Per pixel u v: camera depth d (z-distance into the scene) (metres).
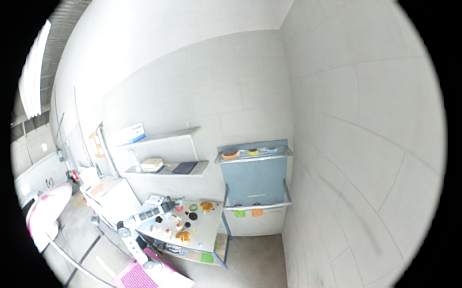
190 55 0.860
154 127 1.136
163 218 1.147
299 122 0.819
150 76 0.956
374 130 0.188
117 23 0.692
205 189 1.317
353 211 0.254
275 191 1.189
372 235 0.122
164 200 1.451
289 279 0.711
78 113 1.316
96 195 1.010
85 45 0.767
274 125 0.983
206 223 1.076
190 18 0.723
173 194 1.438
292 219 1.030
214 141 1.100
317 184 0.585
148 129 1.155
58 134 2.266
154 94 1.014
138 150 1.278
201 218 1.144
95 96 1.111
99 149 1.443
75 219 1.260
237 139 1.066
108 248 1.039
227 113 1.000
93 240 1.020
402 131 0.084
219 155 1.074
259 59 0.816
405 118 0.070
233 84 0.914
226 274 1.020
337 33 0.208
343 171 0.354
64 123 1.664
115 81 1.002
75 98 1.166
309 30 0.357
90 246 0.832
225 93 0.946
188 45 0.827
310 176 0.687
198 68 0.897
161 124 1.113
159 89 0.992
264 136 1.026
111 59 0.898
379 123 0.165
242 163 1.119
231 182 1.211
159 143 1.192
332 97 0.383
